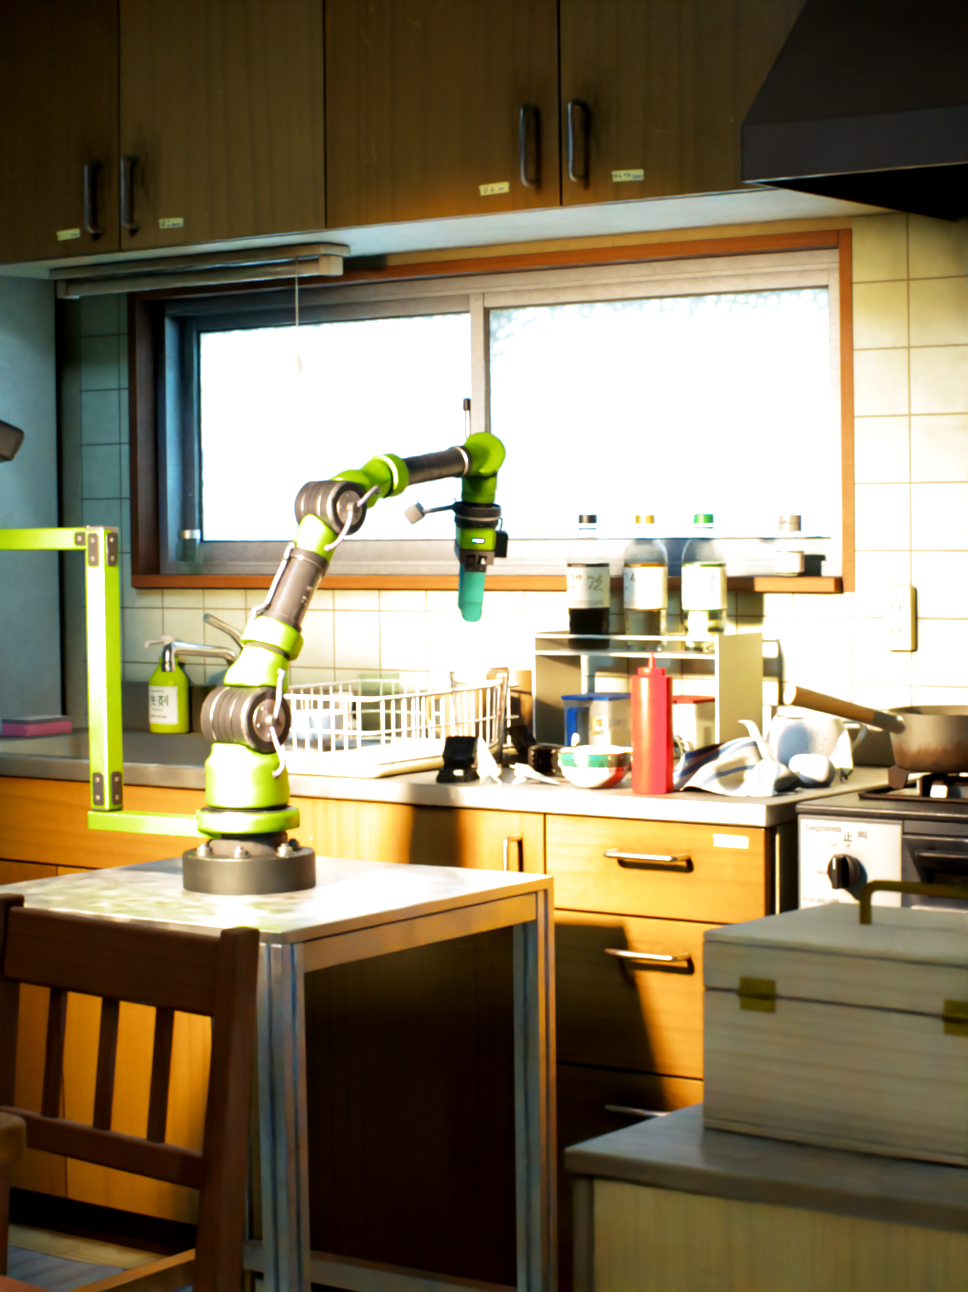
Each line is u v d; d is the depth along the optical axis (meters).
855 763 3.984
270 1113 3.069
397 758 3.922
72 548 3.517
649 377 4.273
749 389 4.166
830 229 3.989
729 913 3.505
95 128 4.360
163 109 4.268
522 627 4.353
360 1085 3.890
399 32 3.980
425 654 4.472
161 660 4.730
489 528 3.743
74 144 4.390
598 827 3.620
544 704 4.155
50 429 4.891
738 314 4.171
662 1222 1.872
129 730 4.814
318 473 4.730
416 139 3.971
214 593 4.744
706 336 4.207
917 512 3.923
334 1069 3.917
